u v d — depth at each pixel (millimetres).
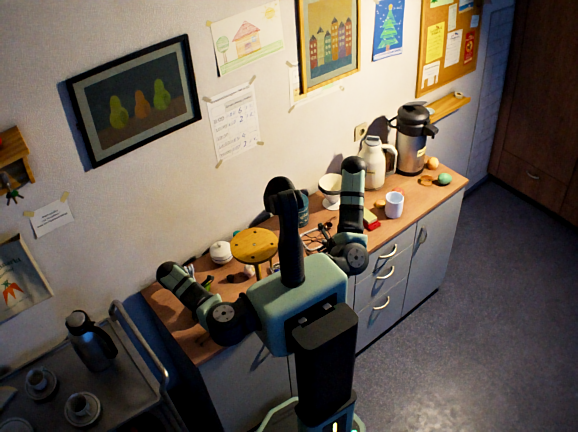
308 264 1414
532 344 2610
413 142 2323
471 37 2641
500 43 2906
